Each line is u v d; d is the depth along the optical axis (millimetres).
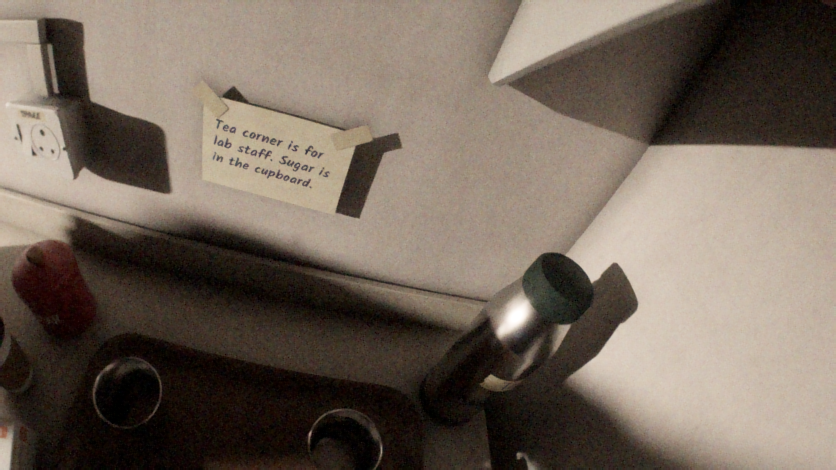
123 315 369
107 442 265
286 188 357
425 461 384
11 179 323
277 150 326
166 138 316
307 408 383
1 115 258
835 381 120
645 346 294
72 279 294
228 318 428
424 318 511
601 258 383
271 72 281
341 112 312
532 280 283
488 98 306
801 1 154
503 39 268
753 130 215
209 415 335
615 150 341
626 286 337
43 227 367
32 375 260
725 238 234
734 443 179
